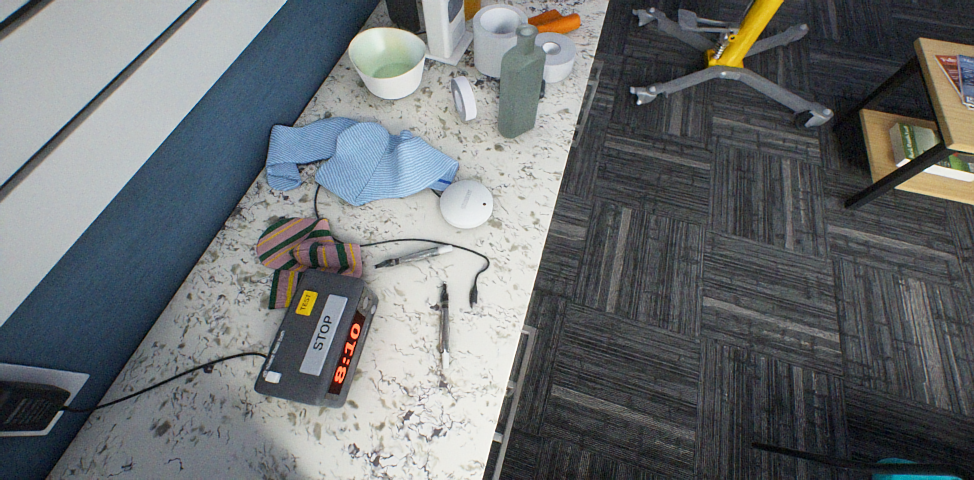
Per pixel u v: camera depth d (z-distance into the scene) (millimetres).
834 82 1976
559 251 1553
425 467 438
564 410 1288
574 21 758
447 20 671
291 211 593
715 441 1245
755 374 1337
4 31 306
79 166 372
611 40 2133
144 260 485
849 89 1953
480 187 583
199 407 468
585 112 890
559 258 1539
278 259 549
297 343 418
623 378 1333
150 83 414
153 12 398
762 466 1212
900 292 1468
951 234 1578
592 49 757
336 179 596
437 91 707
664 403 1296
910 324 1412
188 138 498
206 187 544
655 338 1394
